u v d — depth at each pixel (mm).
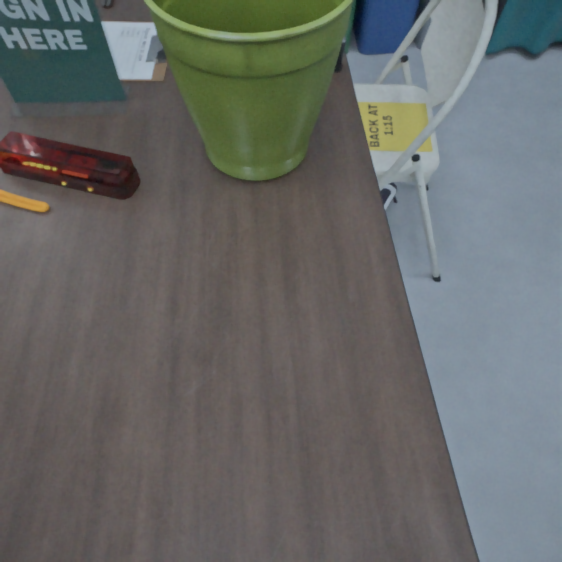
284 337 673
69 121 943
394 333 675
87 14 842
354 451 586
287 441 593
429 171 1278
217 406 619
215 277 733
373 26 2251
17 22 853
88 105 970
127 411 618
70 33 866
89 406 622
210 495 560
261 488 564
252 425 605
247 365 650
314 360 653
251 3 806
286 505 553
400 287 718
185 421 609
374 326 681
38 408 622
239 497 559
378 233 776
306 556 525
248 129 717
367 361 651
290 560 523
